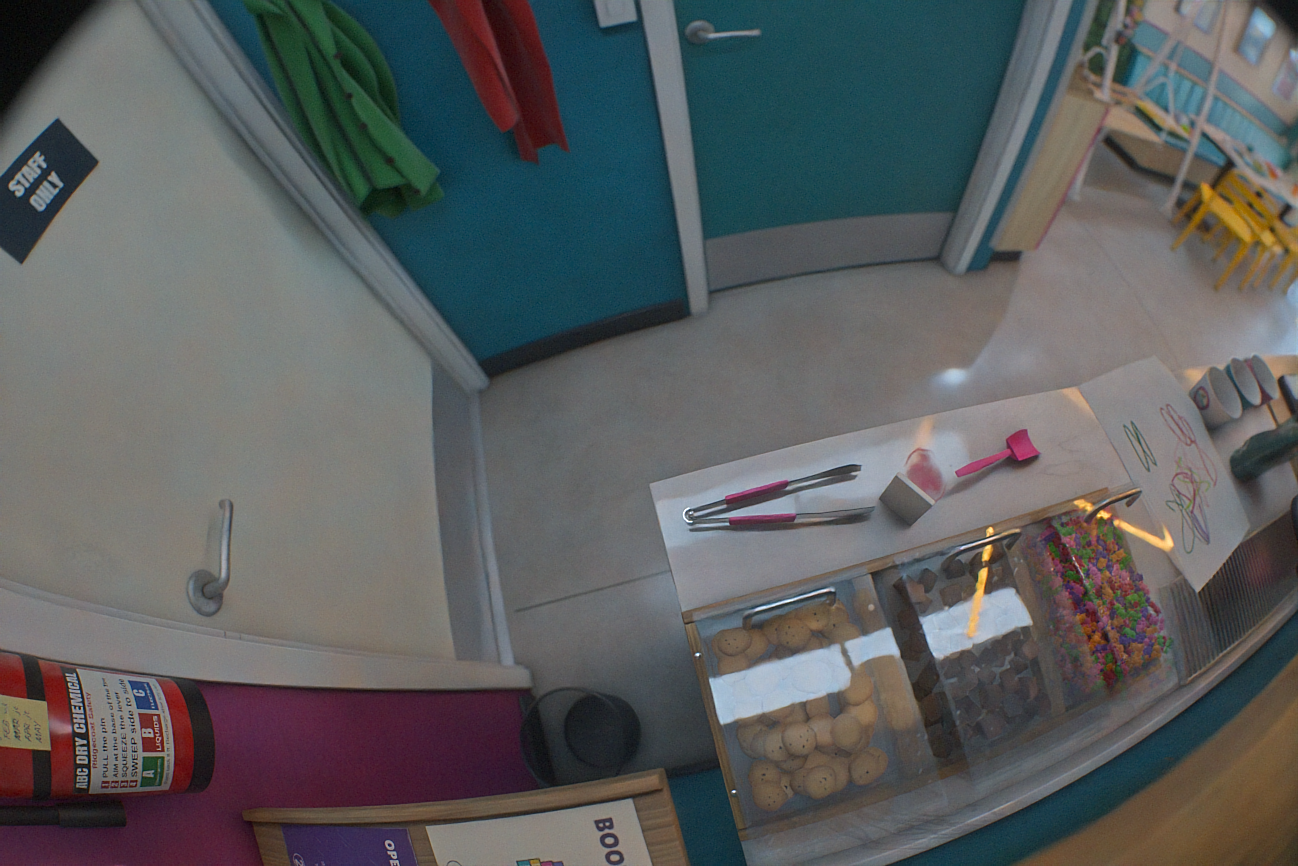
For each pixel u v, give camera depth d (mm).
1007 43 645
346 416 922
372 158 643
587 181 1030
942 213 1373
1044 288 1561
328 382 864
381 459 1045
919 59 765
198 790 277
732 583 515
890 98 909
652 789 342
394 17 439
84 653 230
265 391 664
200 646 395
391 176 699
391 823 364
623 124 884
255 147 528
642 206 1153
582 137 895
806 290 1639
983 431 523
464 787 903
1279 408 465
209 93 339
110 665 260
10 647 137
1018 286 1572
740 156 1102
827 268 1628
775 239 1451
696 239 1303
